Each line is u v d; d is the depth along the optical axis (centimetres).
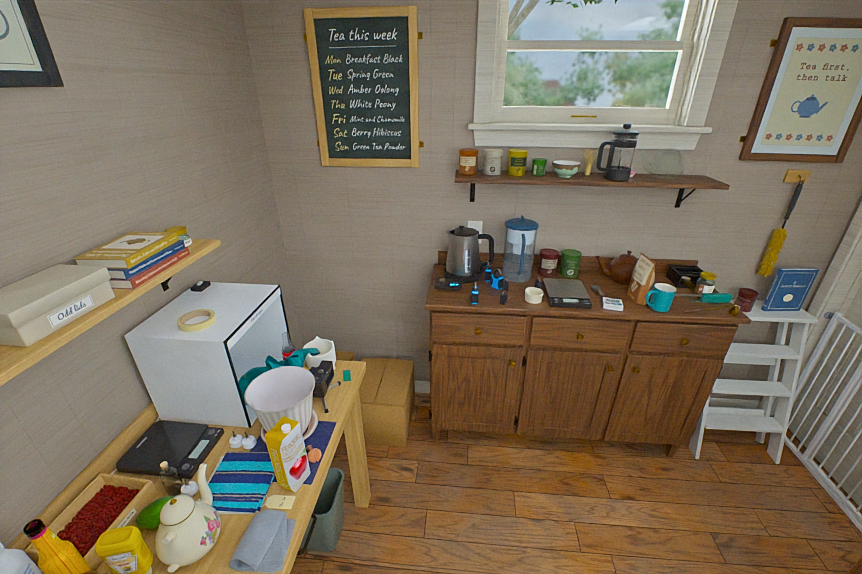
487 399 185.4
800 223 175.5
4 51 76.2
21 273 82.7
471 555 156.6
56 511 90.0
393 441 203.7
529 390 179.5
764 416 200.1
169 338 105.6
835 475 183.6
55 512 89.8
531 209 184.7
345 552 157.6
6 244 79.6
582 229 186.7
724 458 197.0
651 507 174.2
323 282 213.7
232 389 112.0
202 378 111.1
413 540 161.9
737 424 192.6
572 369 172.9
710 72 151.4
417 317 218.2
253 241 175.8
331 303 219.4
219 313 117.4
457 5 151.0
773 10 141.8
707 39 146.9
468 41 156.2
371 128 173.7
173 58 123.0
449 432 213.4
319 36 159.2
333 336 229.8
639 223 182.8
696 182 156.5
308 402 109.4
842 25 139.8
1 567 71.5
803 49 145.2
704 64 150.4
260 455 107.5
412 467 193.6
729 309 158.4
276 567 83.2
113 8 101.0
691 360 164.1
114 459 105.7
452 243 175.8
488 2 148.2
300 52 163.6
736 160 166.4
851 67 146.1
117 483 98.5
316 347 142.8
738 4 142.1
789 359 188.7
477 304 162.5
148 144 115.1
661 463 194.8
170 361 109.3
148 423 117.3
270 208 189.8
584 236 188.2
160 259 101.2
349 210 193.5
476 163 167.5
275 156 184.7
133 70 108.4
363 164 180.2
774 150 162.0
